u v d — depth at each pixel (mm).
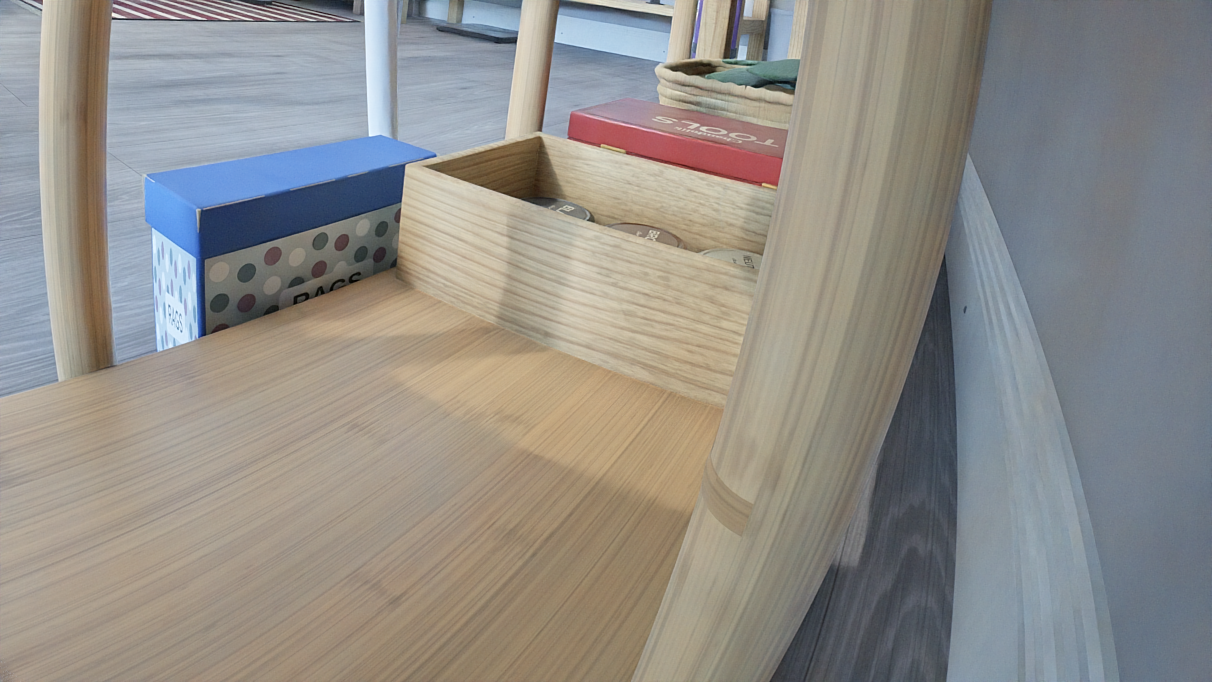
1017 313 332
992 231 484
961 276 529
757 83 680
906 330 89
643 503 225
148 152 696
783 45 1817
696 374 303
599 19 2544
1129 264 195
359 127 977
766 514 92
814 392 90
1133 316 177
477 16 2801
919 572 229
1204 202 146
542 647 151
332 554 177
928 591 215
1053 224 322
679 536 206
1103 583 115
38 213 480
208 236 306
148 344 355
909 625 197
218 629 134
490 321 364
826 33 97
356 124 991
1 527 138
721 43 970
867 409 89
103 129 247
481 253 368
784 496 91
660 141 533
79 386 225
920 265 88
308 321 331
